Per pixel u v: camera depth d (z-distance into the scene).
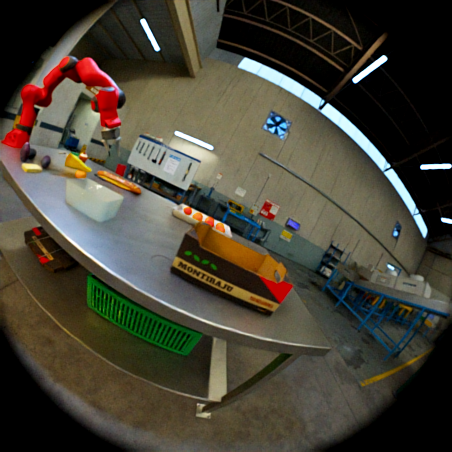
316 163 5.344
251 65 4.579
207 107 4.957
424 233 6.035
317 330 0.374
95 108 0.439
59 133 2.533
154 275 0.319
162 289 0.292
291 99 4.844
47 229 0.233
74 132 4.627
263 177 5.472
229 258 0.556
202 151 5.292
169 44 3.318
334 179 5.449
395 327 3.099
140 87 4.662
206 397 0.445
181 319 0.267
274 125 5.141
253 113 5.007
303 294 3.016
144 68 4.442
